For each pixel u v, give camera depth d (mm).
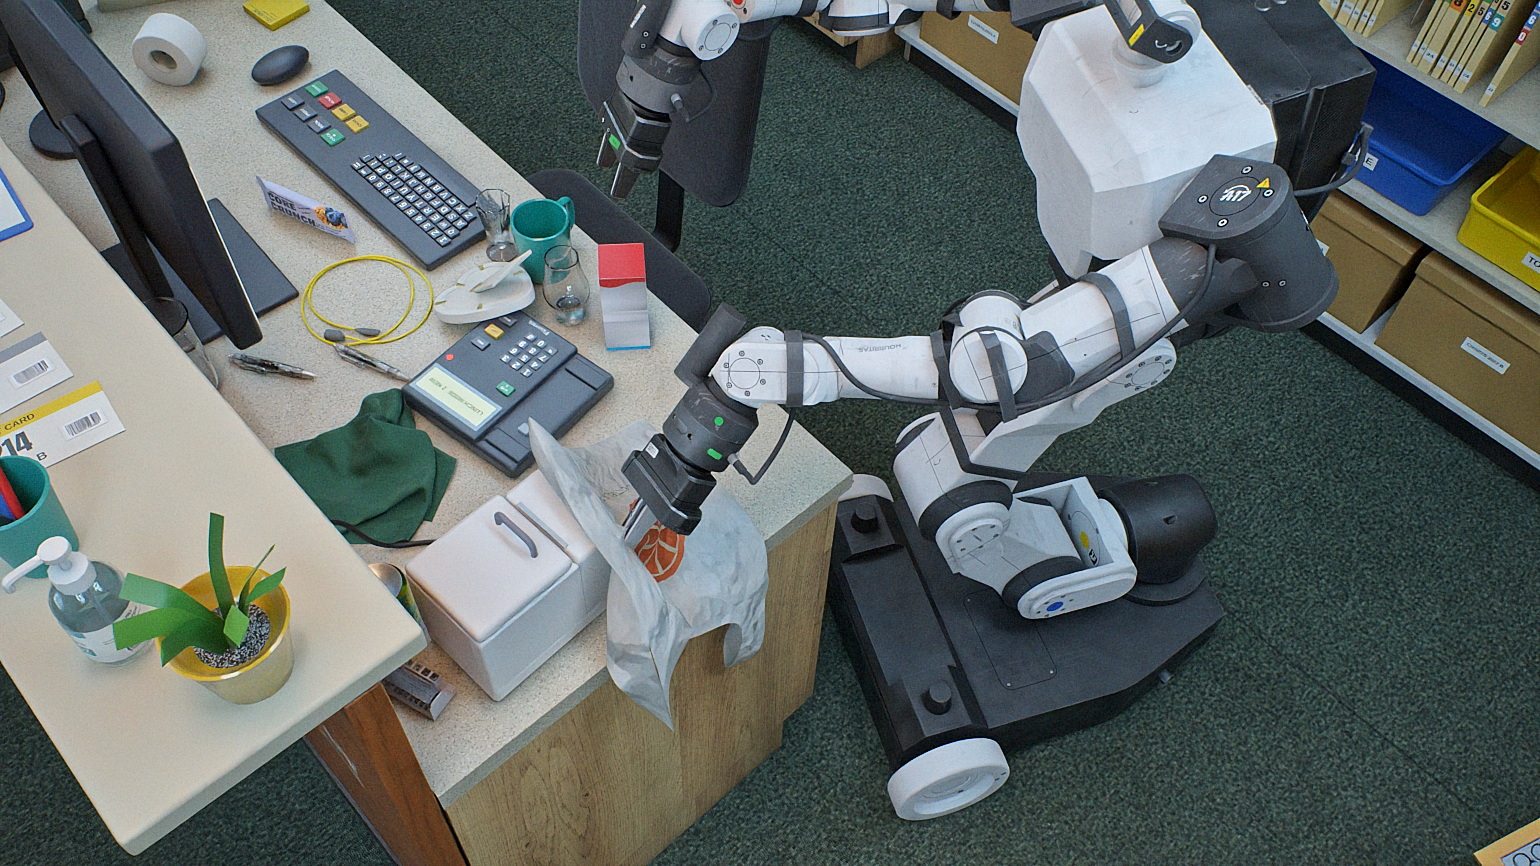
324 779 2237
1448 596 2517
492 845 1651
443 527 1653
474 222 1934
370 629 1209
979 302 1392
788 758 2282
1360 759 2321
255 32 2190
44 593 1220
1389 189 2512
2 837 2166
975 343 1315
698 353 1433
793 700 2181
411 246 1902
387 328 1837
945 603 2275
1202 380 2802
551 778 1650
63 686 1169
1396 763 2319
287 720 1157
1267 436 2722
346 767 1731
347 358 1804
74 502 1278
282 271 1891
